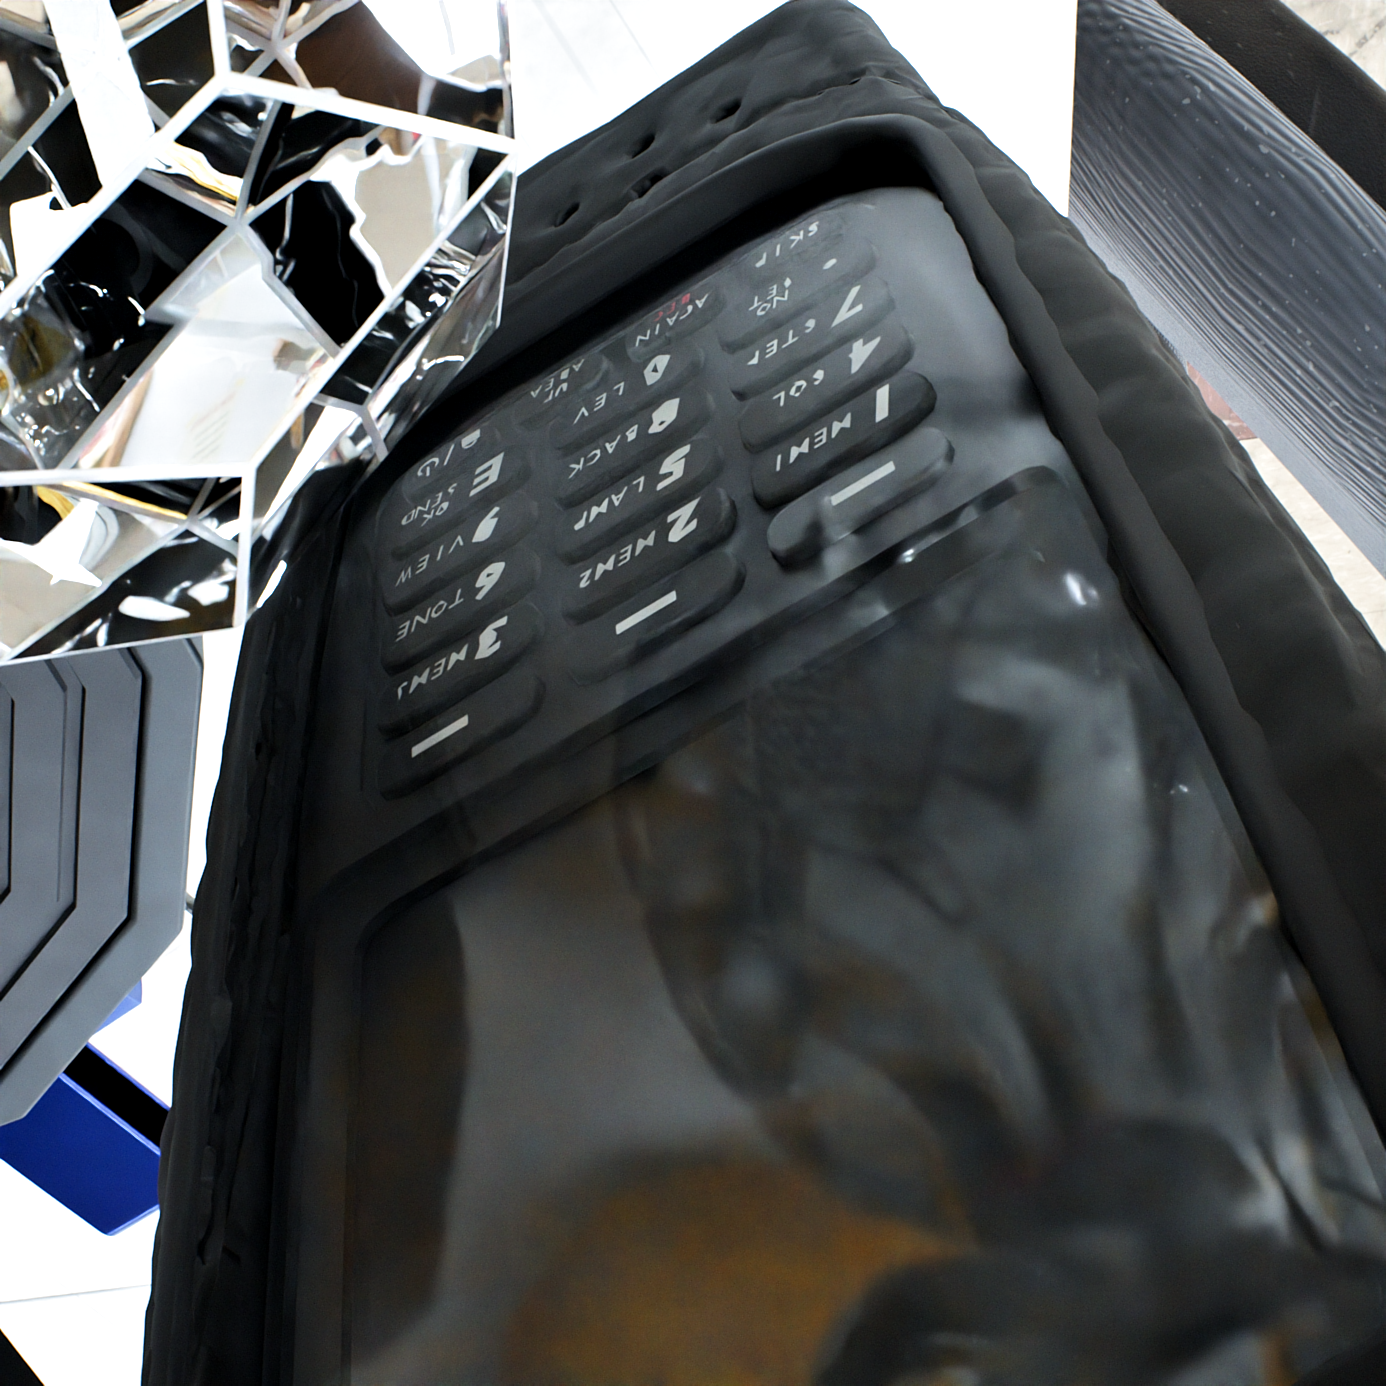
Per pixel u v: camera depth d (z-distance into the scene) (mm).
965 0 235
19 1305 328
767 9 231
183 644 188
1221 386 437
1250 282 363
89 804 196
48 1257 322
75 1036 212
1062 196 251
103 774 194
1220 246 364
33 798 194
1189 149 362
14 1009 208
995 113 244
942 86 240
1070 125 247
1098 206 385
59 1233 319
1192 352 426
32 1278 324
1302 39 378
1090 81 373
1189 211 366
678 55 233
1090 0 376
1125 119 368
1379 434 363
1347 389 362
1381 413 360
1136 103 367
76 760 194
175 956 292
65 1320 331
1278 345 367
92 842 198
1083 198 389
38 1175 295
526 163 237
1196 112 362
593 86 233
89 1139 293
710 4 230
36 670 186
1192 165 362
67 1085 287
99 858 199
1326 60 375
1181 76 364
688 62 233
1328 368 362
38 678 187
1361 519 396
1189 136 362
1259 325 367
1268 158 358
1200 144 361
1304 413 373
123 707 190
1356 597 1530
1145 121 366
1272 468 1450
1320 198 356
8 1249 320
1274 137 360
